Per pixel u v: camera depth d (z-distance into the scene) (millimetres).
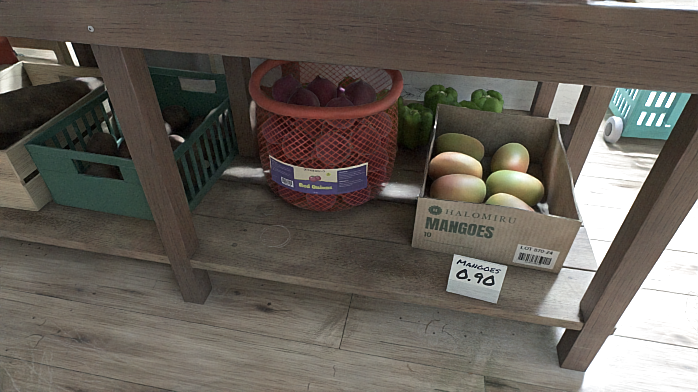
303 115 755
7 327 867
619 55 427
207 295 922
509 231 773
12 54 1464
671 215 564
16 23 539
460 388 773
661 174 551
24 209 932
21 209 936
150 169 698
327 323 876
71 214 925
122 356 819
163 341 843
